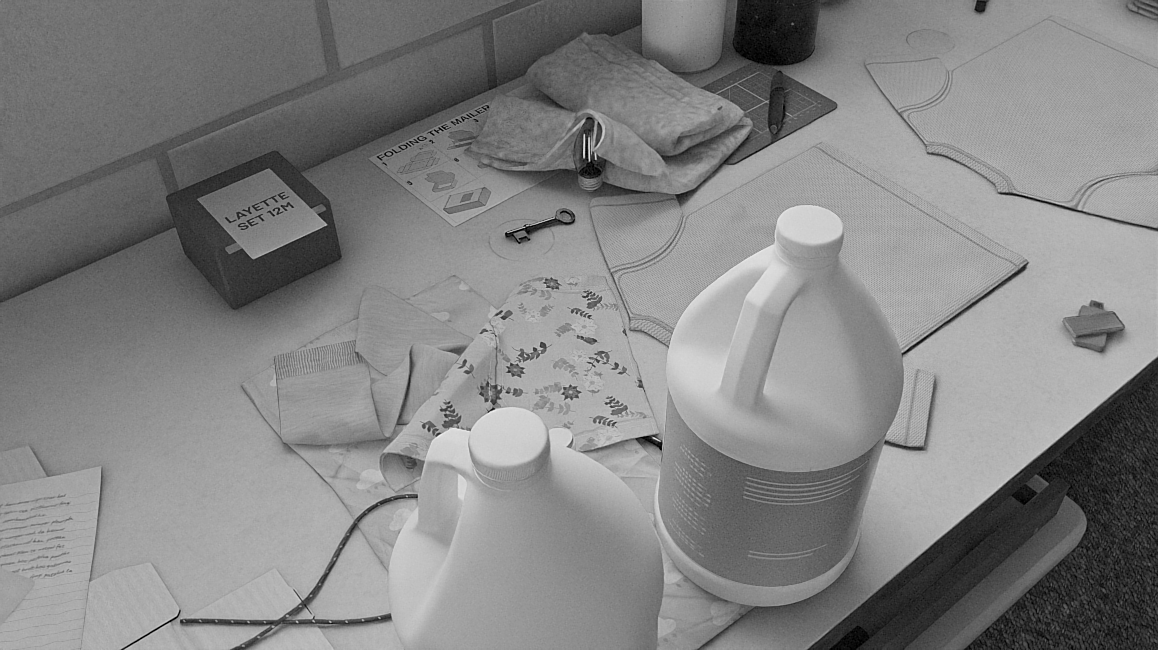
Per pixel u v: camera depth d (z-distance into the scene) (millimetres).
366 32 1218
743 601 813
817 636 814
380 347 1022
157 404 986
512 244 1135
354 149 1256
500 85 1388
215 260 1029
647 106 1223
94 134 1082
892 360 714
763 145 1246
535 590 566
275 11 1134
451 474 614
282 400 981
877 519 887
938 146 1236
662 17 1312
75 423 971
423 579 623
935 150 1232
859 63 1370
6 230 1079
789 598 808
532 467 547
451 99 1349
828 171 1207
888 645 1499
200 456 943
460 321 1053
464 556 570
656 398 982
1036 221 1148
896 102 1298
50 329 1056
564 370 991
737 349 686
